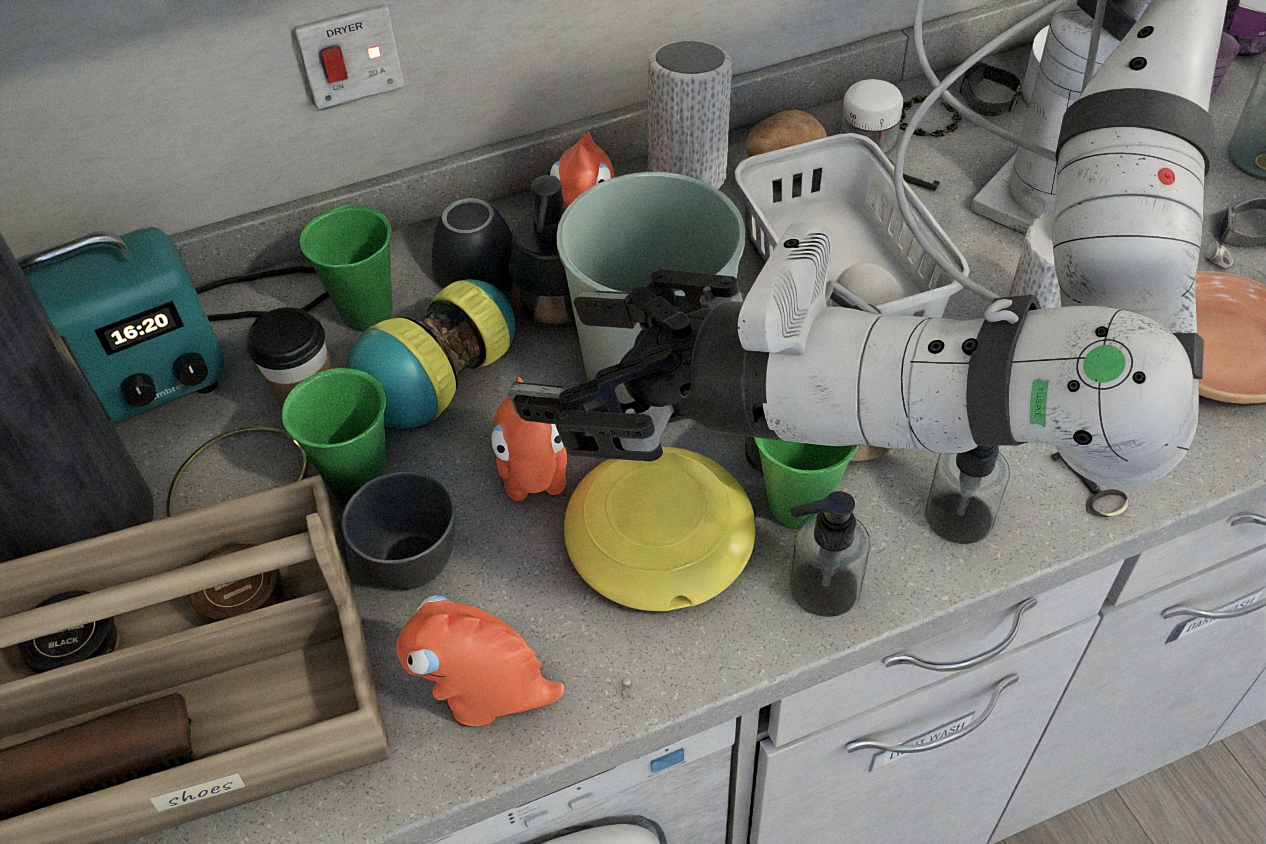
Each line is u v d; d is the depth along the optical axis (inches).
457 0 45.68
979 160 52.79
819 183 52.20
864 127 52.04
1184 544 45.24
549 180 43.83
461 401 45.20
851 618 38.93
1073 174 24.22
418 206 50.83
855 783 50.13
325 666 38.13
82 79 42.29
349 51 44.97
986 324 23.67
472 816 36.13
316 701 37.39
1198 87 24.06
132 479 40.88
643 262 45.16
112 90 42.99
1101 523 40.86
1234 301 46.52
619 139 52.43
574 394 27.48
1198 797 71.54
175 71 43.40
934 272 48.58
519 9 46.97
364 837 35.00
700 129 46.34
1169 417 21.64
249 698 37.53
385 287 46.28
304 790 35.95
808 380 25.02
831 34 53.86
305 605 36.92
